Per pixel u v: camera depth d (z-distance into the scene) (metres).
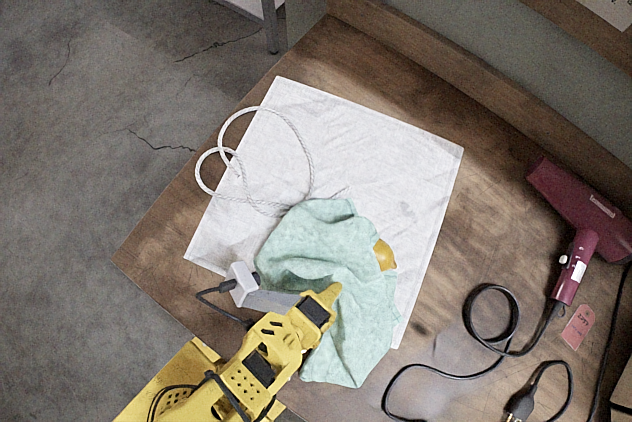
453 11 0.458
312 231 0.447
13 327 1.288
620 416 0.393
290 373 0.317
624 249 0.432
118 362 1.265
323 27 0.599
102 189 1.445
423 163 0.532
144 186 1.448
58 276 1.347
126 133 1.513
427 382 0.453
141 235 0.503
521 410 0.423
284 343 0.331
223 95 1.558
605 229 0.439
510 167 0.533
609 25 0.312
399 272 0.490
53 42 1.667
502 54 0.465
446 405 0.444
